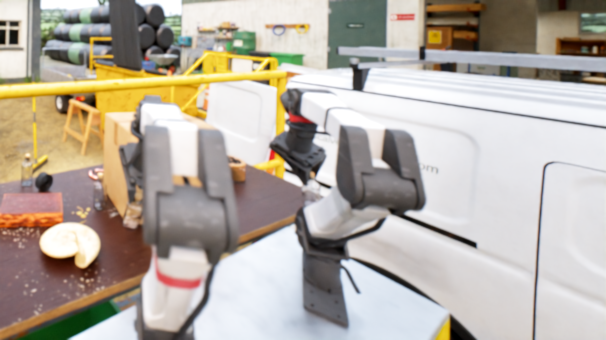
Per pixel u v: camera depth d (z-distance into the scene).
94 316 1.043
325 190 1.849
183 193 0.335
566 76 8.125
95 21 17.498
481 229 1.334
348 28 6.273
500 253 1.283
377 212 0.520
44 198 0.906
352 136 0.517
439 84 1.696
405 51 2.296
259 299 0.636
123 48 4.908
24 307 0.588
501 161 1.332
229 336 0.557
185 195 0.332
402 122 1.633
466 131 1.438
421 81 1.766
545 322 1.174
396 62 2.001
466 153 1.424
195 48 9.692
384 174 0.497
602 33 10.133
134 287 0.699
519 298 1.230
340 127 0.540
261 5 7.916
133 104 4.929
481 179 1.362
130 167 0.665
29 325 0.564
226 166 0.336
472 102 1.467
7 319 0.563
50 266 0.691
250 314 0.601
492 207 1.321
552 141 1.246
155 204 0.326
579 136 1.203
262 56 7.240
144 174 0.357
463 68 6.711
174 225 0.317
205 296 0.359
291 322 0.586
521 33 8.406
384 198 0.486
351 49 2.588
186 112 4.892
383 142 0.527
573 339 1.123
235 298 0.637
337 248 0.674
